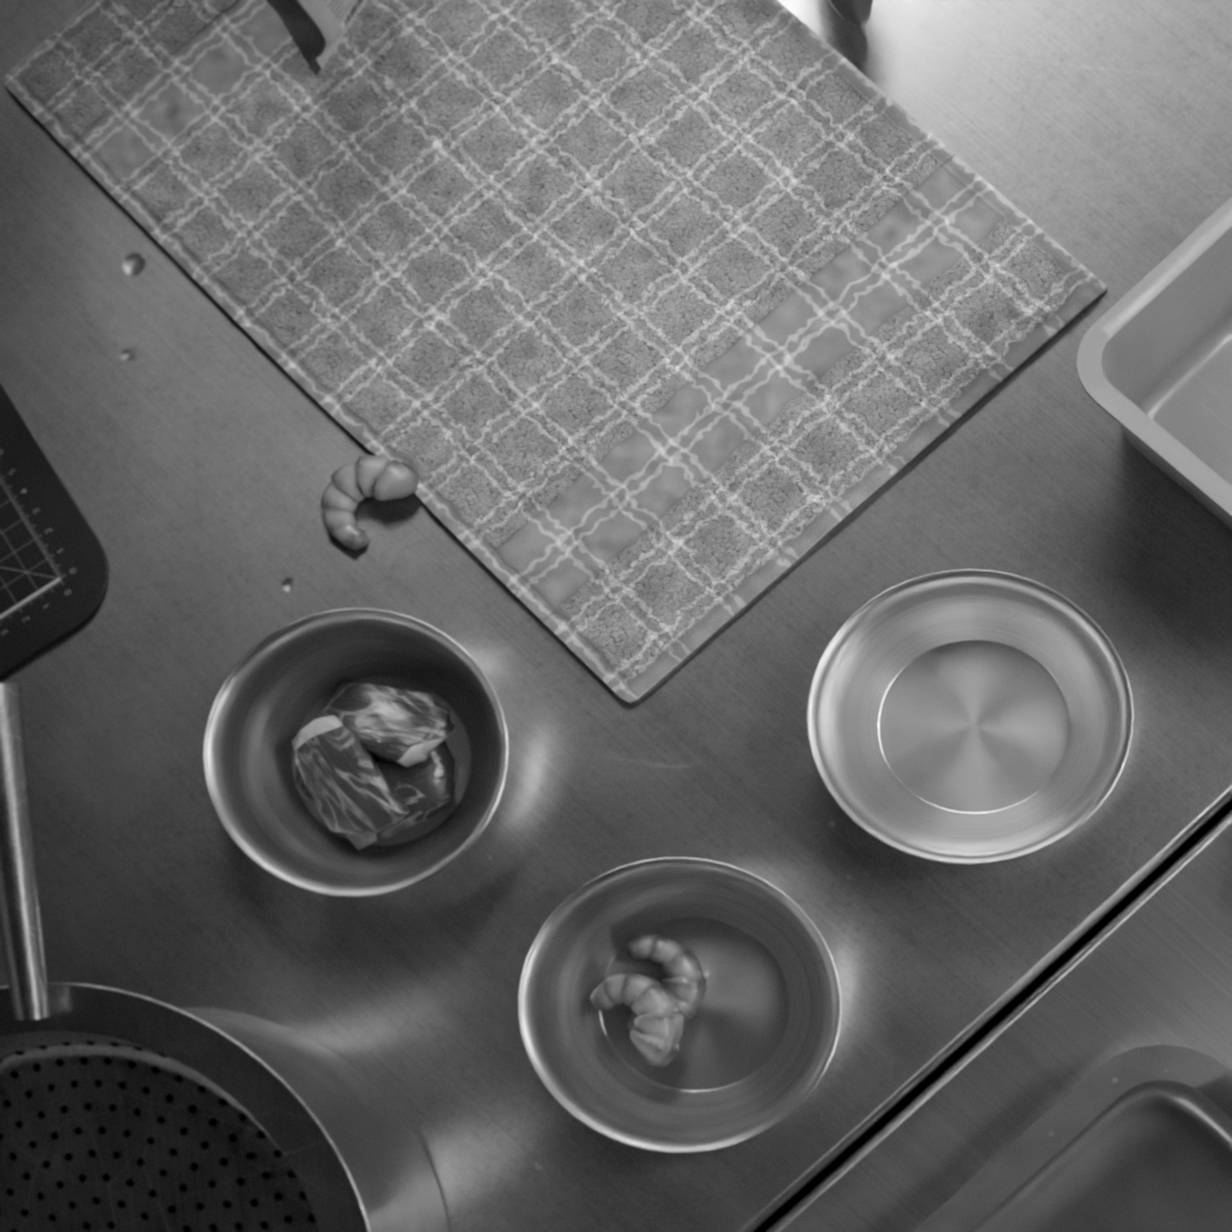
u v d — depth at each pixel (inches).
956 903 36.79
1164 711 37.27
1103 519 37.84
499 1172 36.14
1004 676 37.34
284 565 37.98
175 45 39.52
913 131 38.89
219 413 38.47
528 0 39.50
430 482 37.99
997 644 37.43
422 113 39.17
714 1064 36.32
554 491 37.94
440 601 37.82
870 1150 36.12
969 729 37.20
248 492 38.21
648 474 37.96
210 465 38.31
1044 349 38.36
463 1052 36.50
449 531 38.02
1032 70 39.24
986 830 36.55
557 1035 35.78
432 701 36.81
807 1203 35.99
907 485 38.00
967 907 36.77
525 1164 36.16
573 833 37.10
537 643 37.66
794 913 35.35
